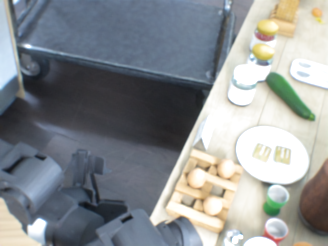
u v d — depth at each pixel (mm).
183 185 1086
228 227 1056
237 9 3085
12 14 2104
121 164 2123
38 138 2179
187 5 2535
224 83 1390
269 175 1151
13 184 578
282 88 1338
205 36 2360
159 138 2251
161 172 2114
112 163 2122
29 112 2284
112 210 685
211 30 2400
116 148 2183
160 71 2142
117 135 2239
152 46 2262
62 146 2160
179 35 2344
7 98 2186
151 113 2360
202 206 1062
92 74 2515
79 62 2160
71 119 2280
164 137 2259
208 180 1104
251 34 1573
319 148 1248
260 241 926
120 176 2077
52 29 2275
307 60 1505
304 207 1041
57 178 616
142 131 2272
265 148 1202
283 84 1340
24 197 588
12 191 585
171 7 2507
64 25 2306
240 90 1280
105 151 2165
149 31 2342
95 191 746
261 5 1702
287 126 1293
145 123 2309
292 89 1332
